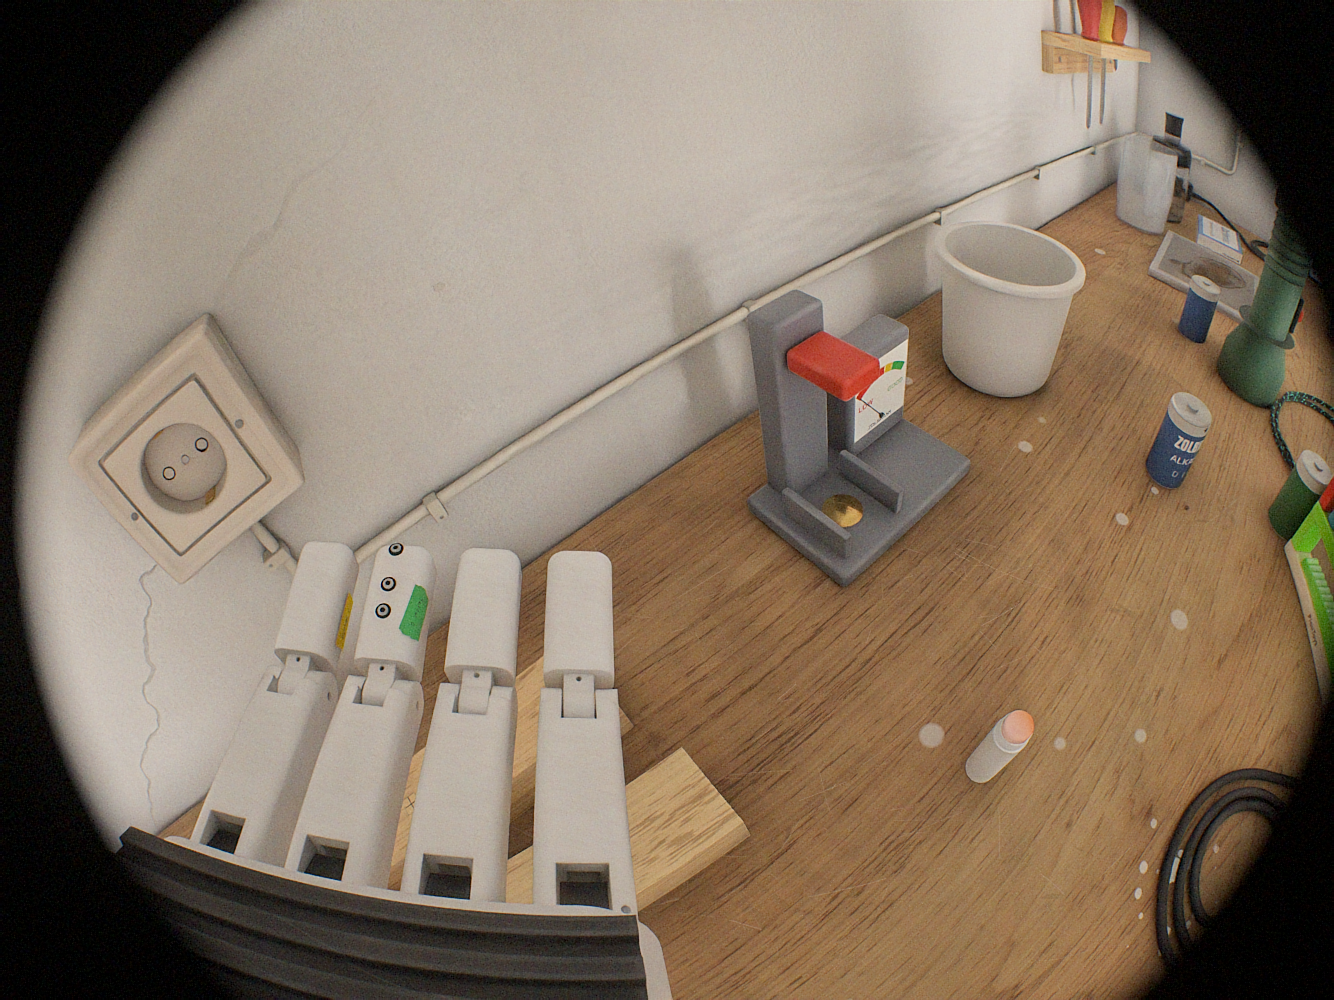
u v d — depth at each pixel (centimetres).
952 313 36.4
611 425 35.2
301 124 15.8
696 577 33.4
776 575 32.5
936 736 24.8
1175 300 43.6
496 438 30.6
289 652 10.1
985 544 31.1
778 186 32.3
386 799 8.0
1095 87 49.2
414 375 25.6
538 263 26.5
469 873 7.8
